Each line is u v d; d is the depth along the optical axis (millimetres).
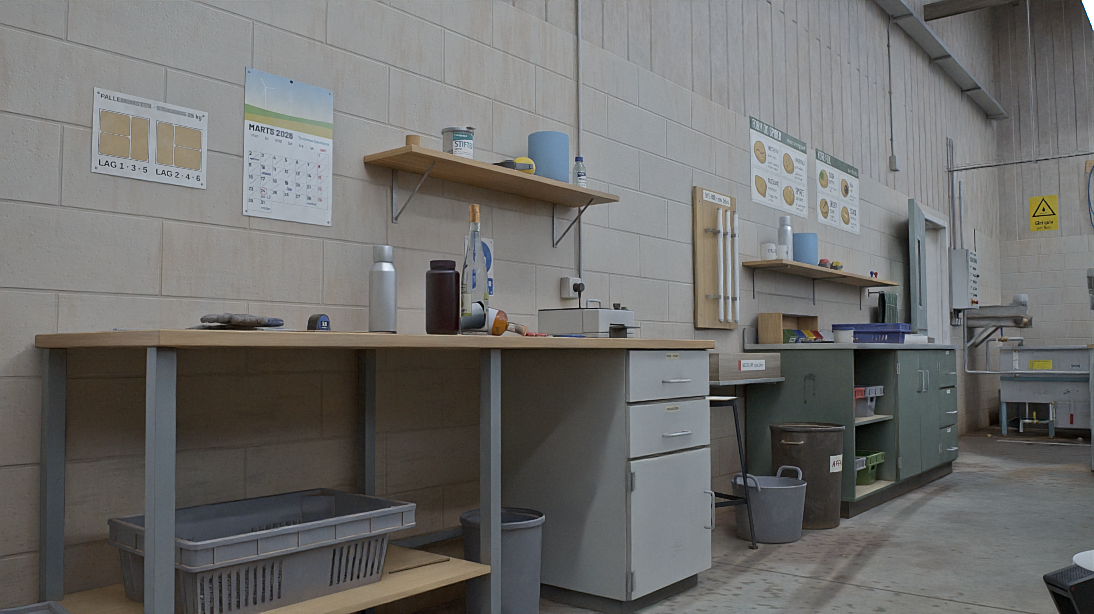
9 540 1842
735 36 4731
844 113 6068
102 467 2007
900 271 6986
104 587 1968
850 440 4269
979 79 9679
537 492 2915
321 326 2351
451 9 2982
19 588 1854
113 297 2041
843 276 5360
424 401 2823
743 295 4693
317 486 2483
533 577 2527
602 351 2760
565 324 2951
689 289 4226
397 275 2750
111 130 2046
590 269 3579
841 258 5911
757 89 4947
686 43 4305
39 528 1892
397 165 2695
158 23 2148
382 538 2141
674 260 4121
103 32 2039
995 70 10285
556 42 3448
